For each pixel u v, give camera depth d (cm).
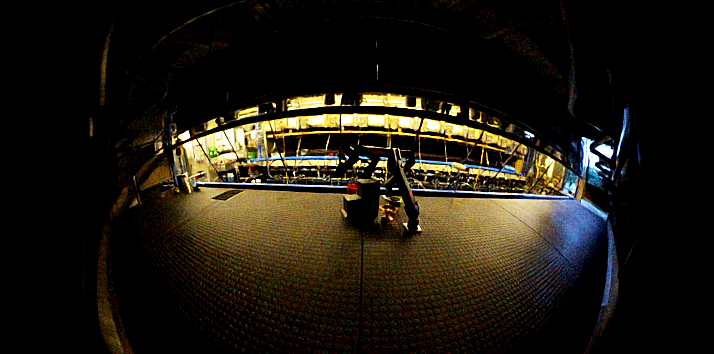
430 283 41.2
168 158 118.5
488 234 61.8
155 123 128.6
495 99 82.2
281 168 407.5
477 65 73.5
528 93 65.0
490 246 52.4
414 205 69.3
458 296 33.5
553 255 25.2
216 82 96.0
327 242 64.9
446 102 89.2
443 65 76.0
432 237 66.3
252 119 100.4
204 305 23.5
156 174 97.0
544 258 28.5
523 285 24.7
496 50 53.7
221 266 41.8
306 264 51.3
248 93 102.1
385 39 79.3
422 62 78.1
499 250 48.0
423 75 88.0
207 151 353.1
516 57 72.4
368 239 67.4
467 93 77.2
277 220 80.9
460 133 316.0
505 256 43.0
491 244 53.6
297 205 101.7
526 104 67.0
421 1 69.1
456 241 61.1
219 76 93.5
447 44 72.0
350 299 38.0
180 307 16.8
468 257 49.4
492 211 87.4
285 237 66.4
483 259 46.0
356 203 86.2
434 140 444.6
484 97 84.5
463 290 35.1
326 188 128.9
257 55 87.5
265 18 93.4
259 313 29.1
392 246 62.1
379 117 328.4
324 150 534.3
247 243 58.5
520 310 16.7
